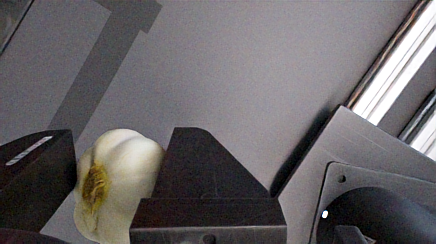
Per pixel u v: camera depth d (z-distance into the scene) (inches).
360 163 9.69
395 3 10.15
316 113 10.57
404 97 10.48
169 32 10.34
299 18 10.24
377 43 10.29
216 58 10.41
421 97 10.47
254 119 10.63
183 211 3.37
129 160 5.60
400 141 9.60
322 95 10.50
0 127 10.78
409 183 9.57
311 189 9.80
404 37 9.51
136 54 10.44
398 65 9.71
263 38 10.32
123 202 5.44
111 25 10.34
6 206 4.50
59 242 2.62
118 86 10.56
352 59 10.36
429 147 9.92
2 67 10.55
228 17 10.26
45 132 6.23
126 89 10.57
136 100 10.61
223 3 10.21
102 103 10.64
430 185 9.57
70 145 6.30
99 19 10.33
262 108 10.58
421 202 9.63
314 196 9.82
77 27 10.37
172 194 4.18
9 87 10.62
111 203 5.55
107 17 10.32
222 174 4.64
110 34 10.37
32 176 5.08
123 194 5.46
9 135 10.80
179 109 10.62
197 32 10.33
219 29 10.31
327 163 9.70
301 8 10.20
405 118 10.55
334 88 10.47
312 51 10.35
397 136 10.62
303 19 10.24
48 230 11.16
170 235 3.16
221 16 10.26
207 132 6.09
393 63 9.57
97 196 5.72
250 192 4.21
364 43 10.30
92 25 10.36
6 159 5.23
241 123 10.65
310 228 9.94
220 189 4.28
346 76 10.42
